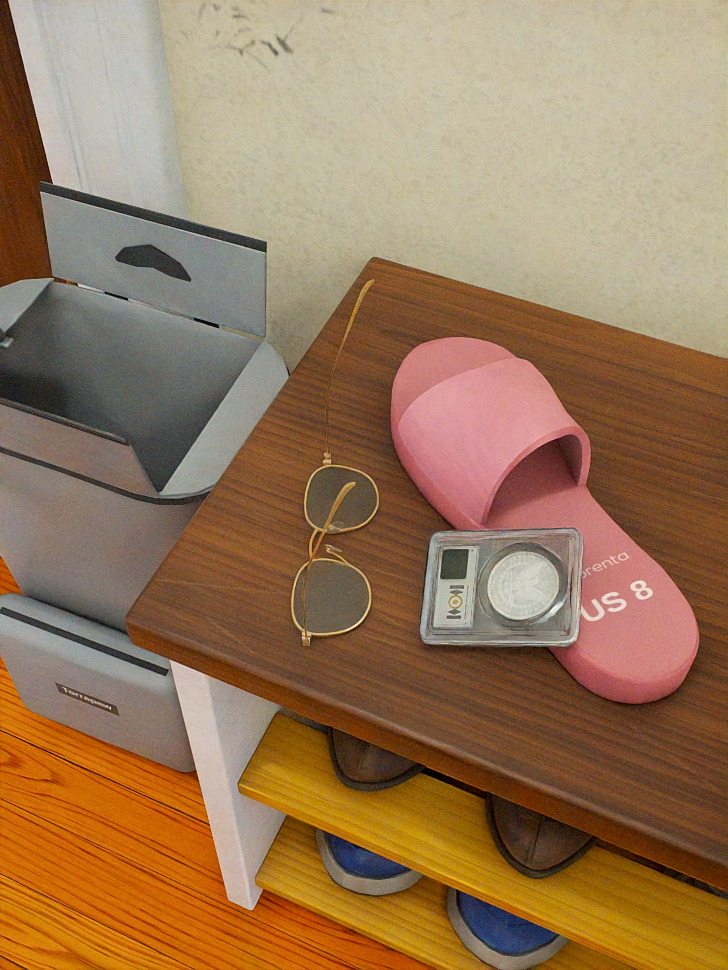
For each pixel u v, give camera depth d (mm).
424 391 672
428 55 694
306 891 902
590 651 551
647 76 645
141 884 960
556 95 677
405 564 618
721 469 665
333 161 786
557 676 574
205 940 931
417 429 632
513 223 760
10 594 927
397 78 715
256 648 583
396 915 890
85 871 967
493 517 610
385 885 875
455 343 695
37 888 958
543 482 628
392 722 557
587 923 707
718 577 614
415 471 643
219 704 674
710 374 716
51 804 1006
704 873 525
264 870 913
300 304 907
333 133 768
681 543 629
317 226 837
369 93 733
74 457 714
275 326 939
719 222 693
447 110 717
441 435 614
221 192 853
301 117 770
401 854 735
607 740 551
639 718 559
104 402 950
